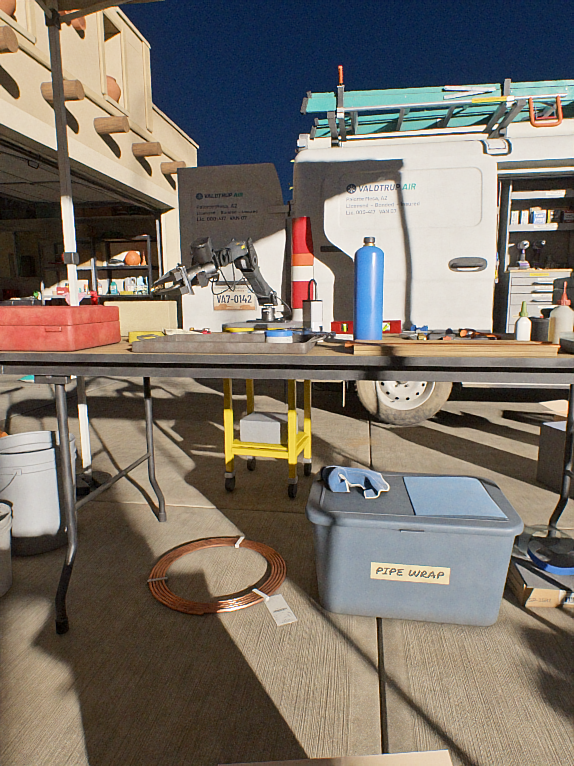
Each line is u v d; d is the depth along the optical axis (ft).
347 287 10.604
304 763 2.127
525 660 3.851
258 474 8.017
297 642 4.074
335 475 4.701
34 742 3.168
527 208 11.514
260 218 11.180
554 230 11.198
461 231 9.564
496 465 8.359
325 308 10.745
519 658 3.873
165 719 3.334
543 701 3.458
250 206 11.171
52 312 3.690
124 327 5.330
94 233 25.372
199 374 3.726
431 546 4.122
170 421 11.599
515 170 10.396
